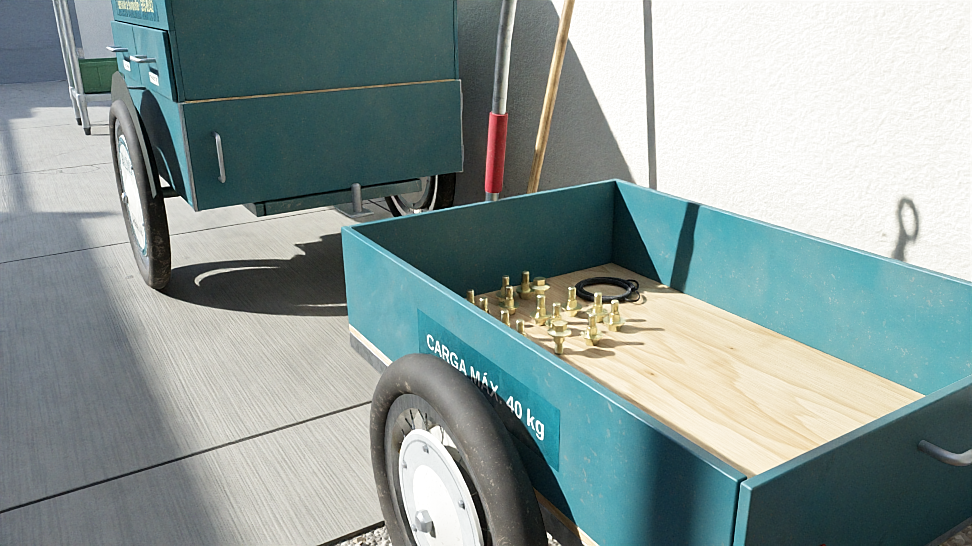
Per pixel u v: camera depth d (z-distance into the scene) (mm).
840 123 1298
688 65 1557
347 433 1425
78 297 2078
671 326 1196
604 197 1413
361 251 1115
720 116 1512
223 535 1164
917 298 968
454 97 1990
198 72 1664
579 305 1241
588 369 1068
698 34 1520
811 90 1332
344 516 1202
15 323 1922
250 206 1837
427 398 839
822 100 1318
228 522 1193
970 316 917
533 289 1260
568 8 1608
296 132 1801
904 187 1225
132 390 1591
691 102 1569
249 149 1756
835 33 1274
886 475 652
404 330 1035
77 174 3474
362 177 1921
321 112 1819
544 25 1932
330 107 1826
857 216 1304
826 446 599
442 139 2007
